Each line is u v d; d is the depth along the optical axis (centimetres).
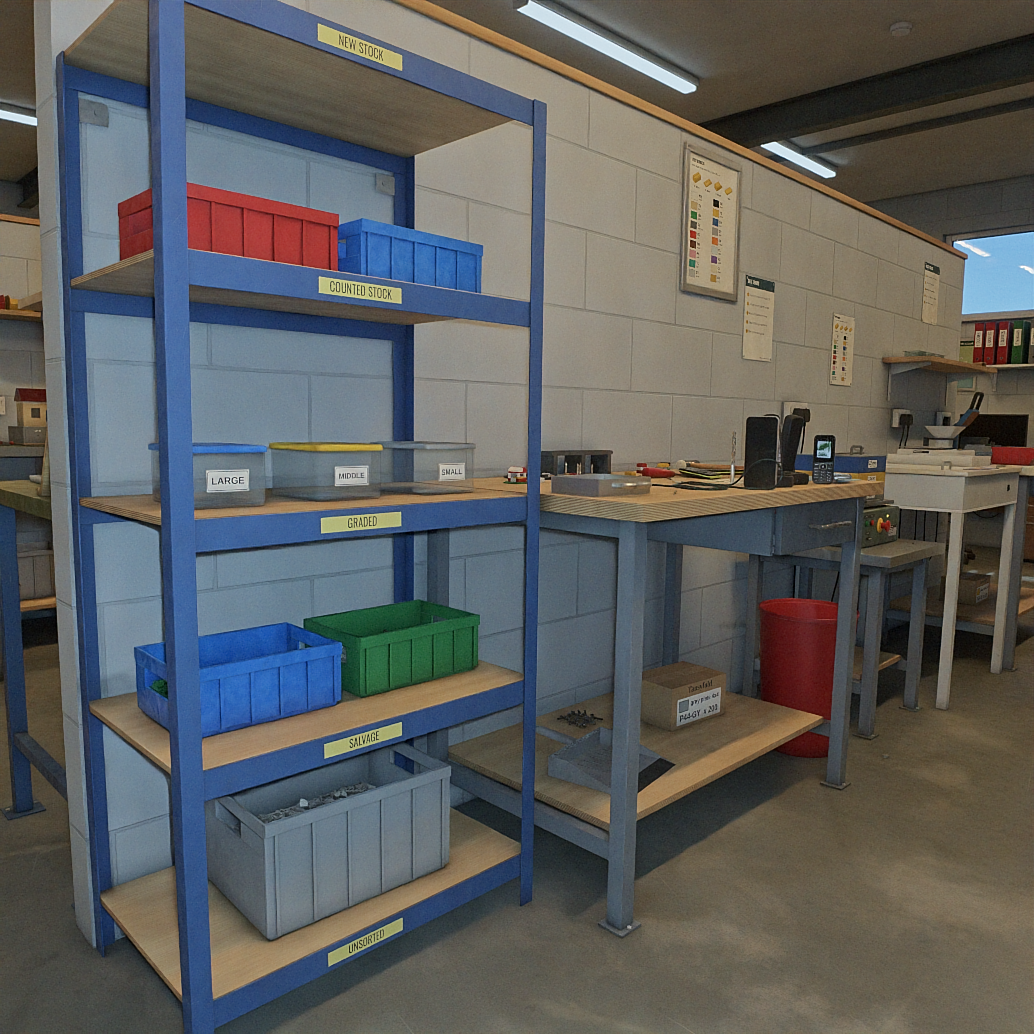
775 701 262.0
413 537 199.8
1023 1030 139.9
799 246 324.6
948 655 302.4
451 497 159.5
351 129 172.5
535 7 417.8
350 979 152.3
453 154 202.3
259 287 123.2
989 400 729.6
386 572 200.1
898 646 394.0
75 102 142.6
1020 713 301.2
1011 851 201.3
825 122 530.0
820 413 349.7
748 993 149.8
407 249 155.0
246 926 148.1
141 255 119.1
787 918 173.3
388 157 188.0
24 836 201.6
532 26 453.1
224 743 134.7
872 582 271.3
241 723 140.6
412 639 164.2
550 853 199.3
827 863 195.7
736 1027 141.1
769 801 228.5
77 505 146.5
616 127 243.0
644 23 447.3
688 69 505.0
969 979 153.5
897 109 503.0
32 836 201.7
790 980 153.4
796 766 252.4
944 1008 145.6
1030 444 708.9
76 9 141.8
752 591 303.2
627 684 162.0
